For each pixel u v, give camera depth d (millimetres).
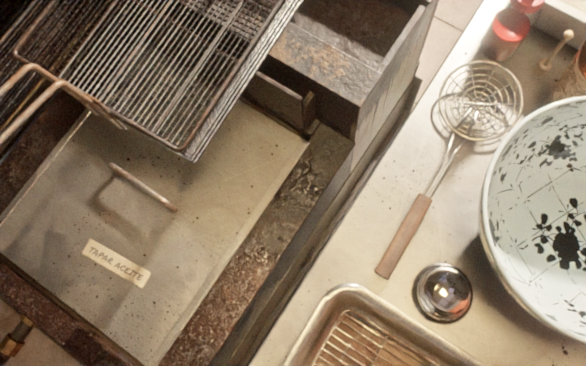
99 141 794
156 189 766
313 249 1016
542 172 722
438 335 644
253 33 686
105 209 763
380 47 728
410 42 722
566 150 706
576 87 659
